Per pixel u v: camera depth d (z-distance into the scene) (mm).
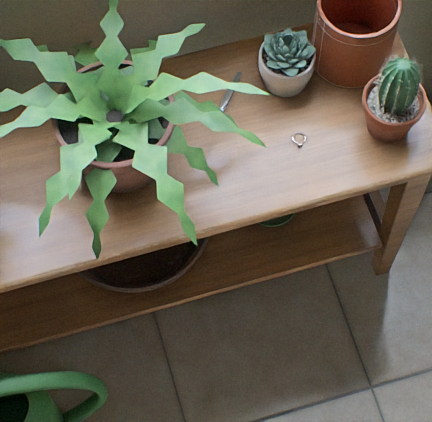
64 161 1374
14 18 1517
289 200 1516
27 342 1756
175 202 1366
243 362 1889
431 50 1945
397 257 1975
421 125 1568
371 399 1858
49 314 1777
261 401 1858
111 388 1871
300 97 1590
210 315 1928
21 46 1407
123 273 1805
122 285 1704
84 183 1531
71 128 1436
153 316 1929
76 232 1497
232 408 1853
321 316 1926
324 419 1844
